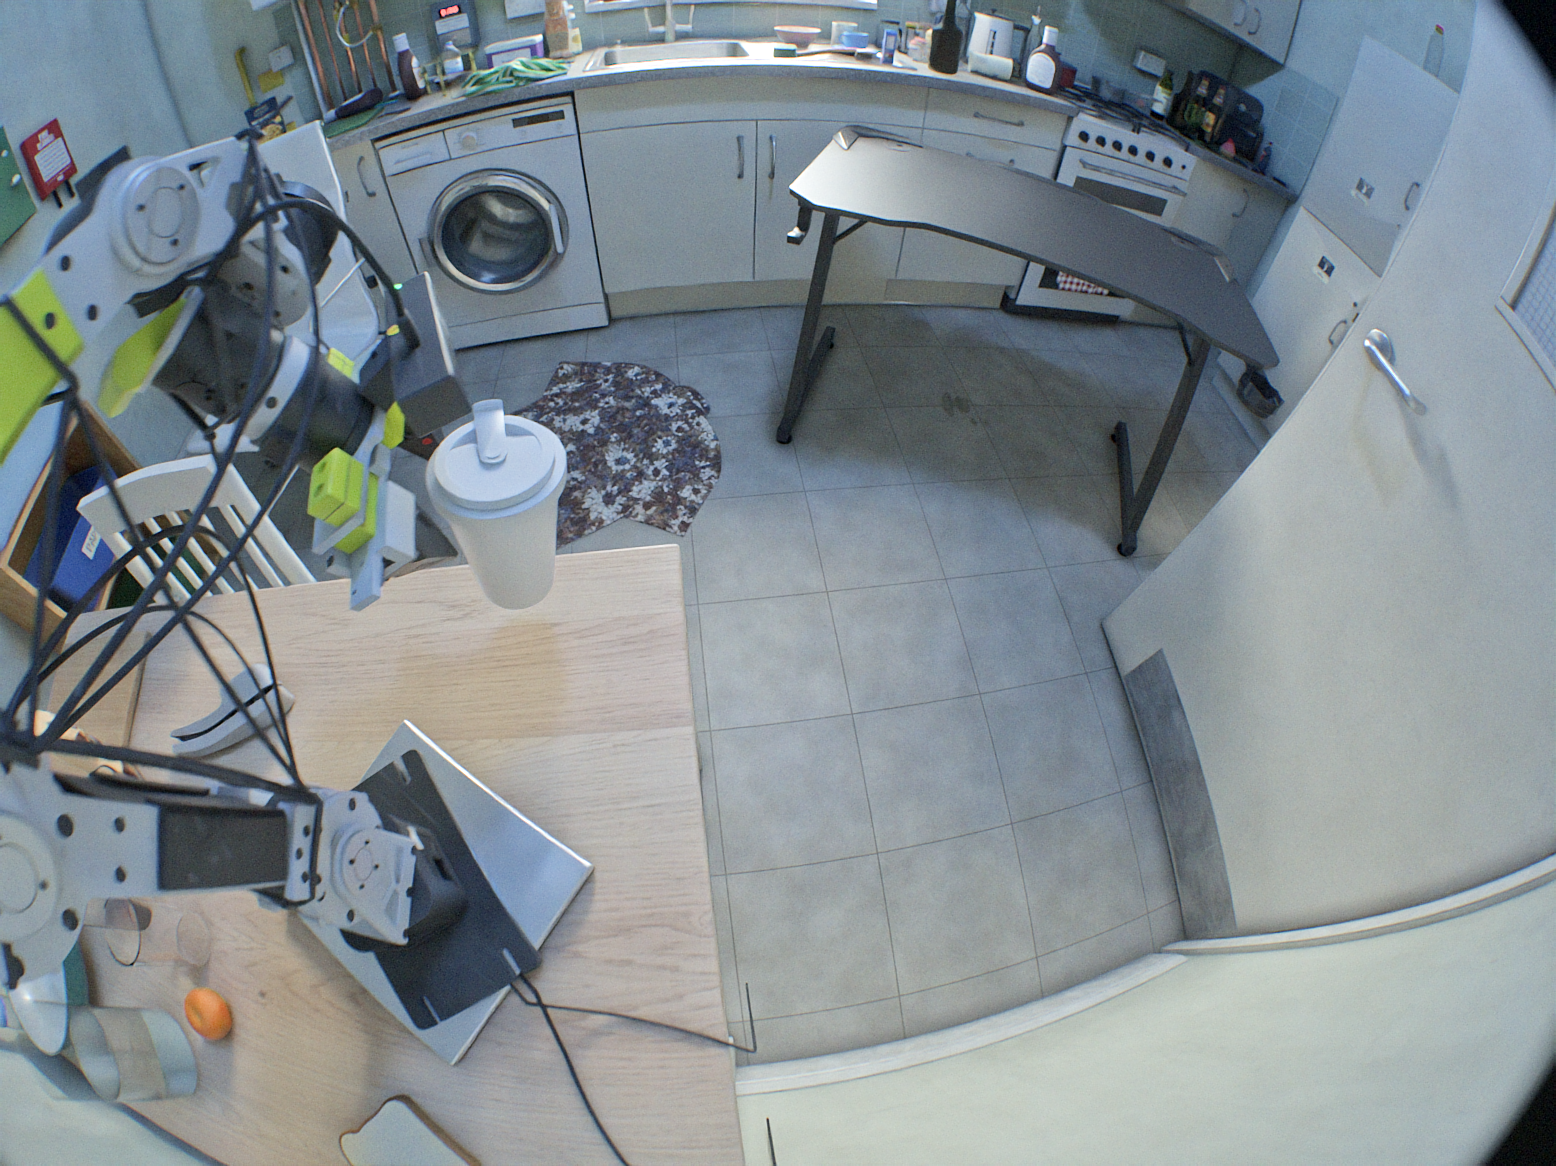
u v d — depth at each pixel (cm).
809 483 157.0
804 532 148.7
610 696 49.9
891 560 144.3
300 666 50.6
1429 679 41.3
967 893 103.1
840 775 117.3
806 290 196.2
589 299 182.4
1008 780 115.2
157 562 62.7
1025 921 98.9
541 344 191.2
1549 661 18.1
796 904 103.7
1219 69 130.1
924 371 182.4
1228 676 88.6
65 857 9.1
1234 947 69.0
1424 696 42.1
